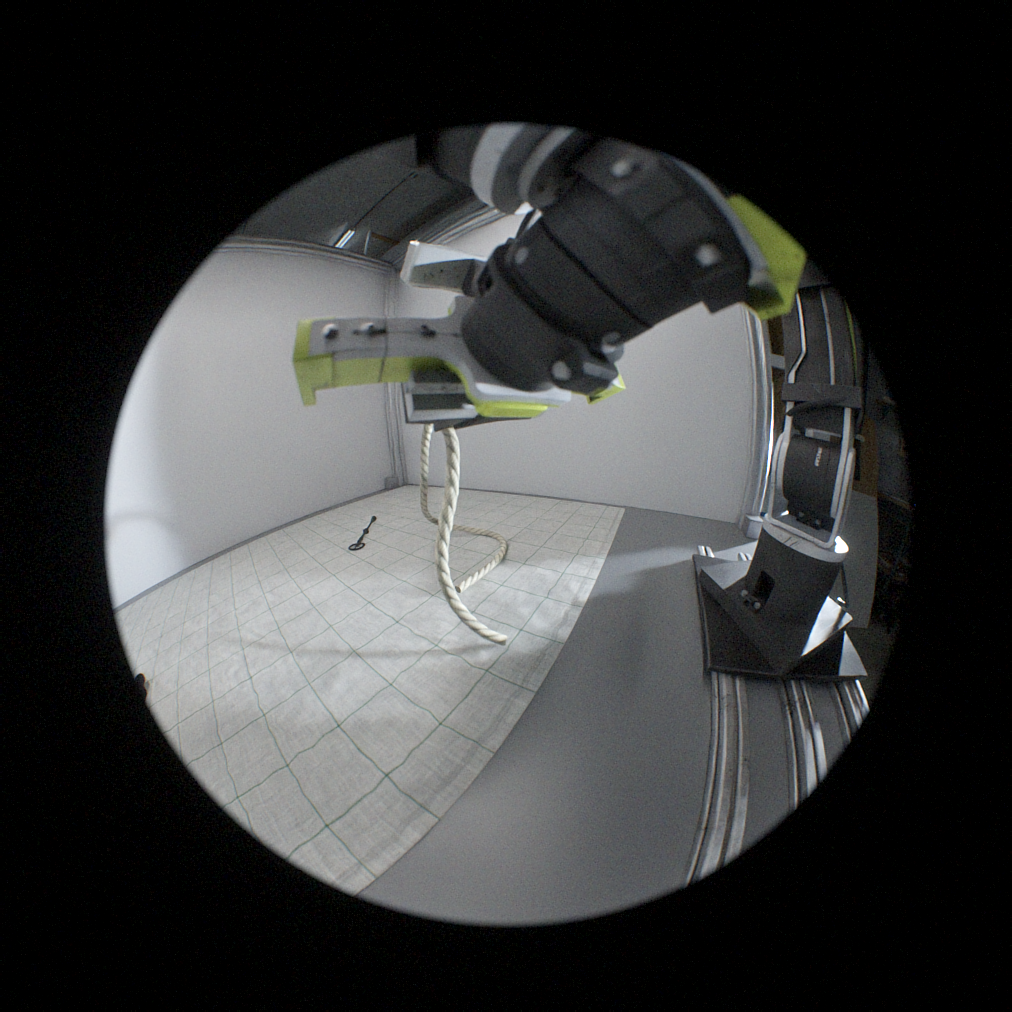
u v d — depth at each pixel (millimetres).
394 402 781
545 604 253
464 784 92
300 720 109
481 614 242
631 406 462
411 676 169
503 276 53
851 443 65
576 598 258
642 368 418
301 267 325
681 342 351
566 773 98
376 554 370
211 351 233
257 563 332
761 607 142
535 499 612
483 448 686
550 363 74
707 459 413
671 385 401
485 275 59
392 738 117
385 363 78
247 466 427
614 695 146
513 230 381
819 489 88
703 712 112
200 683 91
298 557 359
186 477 272
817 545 98
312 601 249
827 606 108
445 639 210
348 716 125
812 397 80
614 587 271
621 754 103
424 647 200
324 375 67
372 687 154
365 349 66
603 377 74
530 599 262
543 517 493
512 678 170
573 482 591
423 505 325
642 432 470
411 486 846
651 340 382
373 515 561
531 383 94
